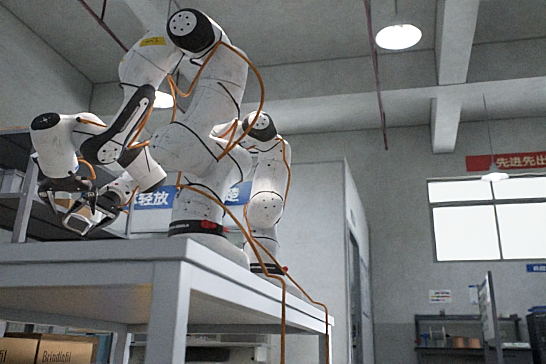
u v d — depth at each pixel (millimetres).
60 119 1315
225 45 1247
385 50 6795
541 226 7990
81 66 7308
